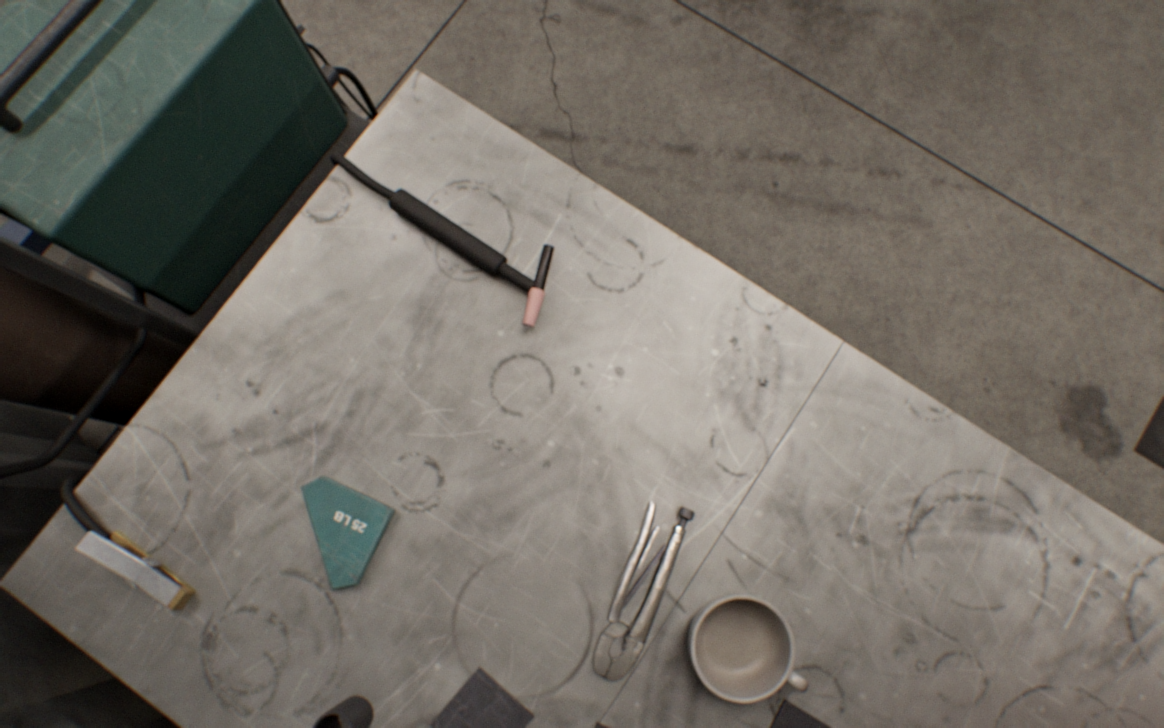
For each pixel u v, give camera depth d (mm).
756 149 1845
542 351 842
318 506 793
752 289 857
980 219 1812
